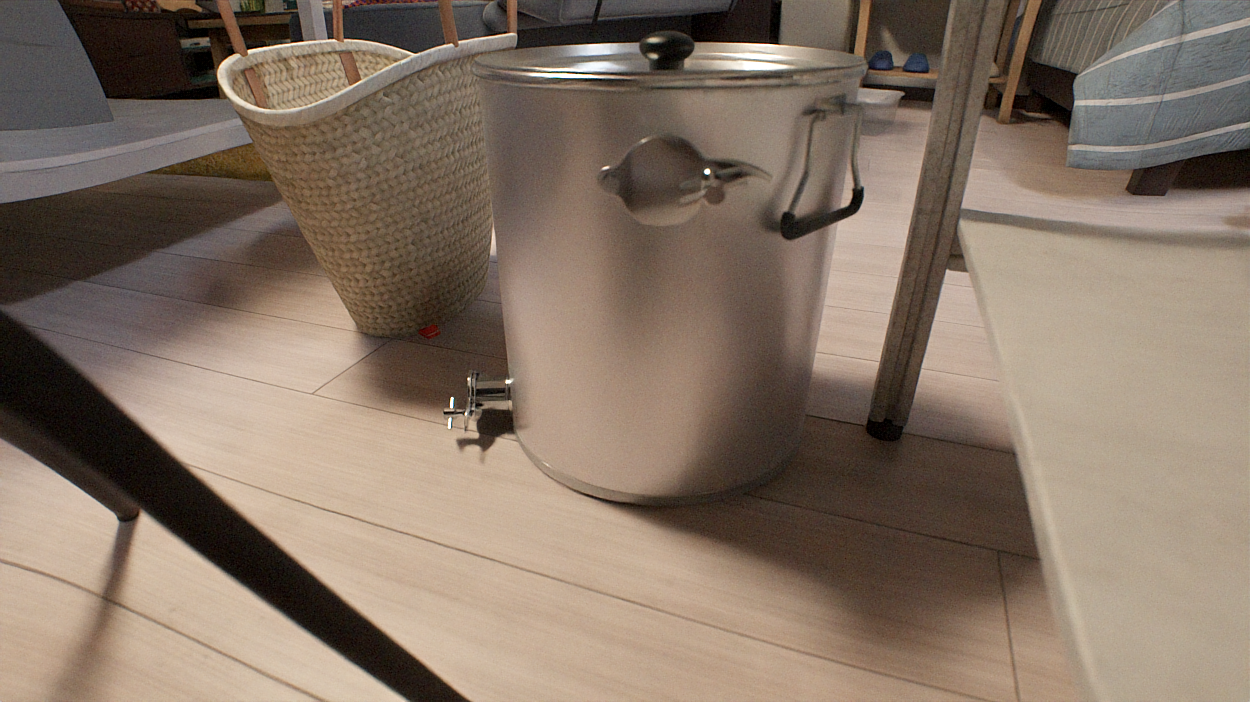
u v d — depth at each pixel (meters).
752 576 0.496
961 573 0.492
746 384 0.515
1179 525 0.216
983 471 0.598
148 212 1.437
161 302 0.979
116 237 1.281
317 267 1.091
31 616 0.470
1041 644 0.432
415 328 0.850
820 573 0.497
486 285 1.011
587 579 0.496
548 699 0.411
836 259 1.084
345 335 0.866
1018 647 0.431
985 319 0.372
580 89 0.409
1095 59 1.632
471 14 1.292
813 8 2.513
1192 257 0.441
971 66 0.475
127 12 2.624
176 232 1.292
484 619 0.466
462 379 0.761
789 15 2.556
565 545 0.527
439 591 0.489
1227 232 0.484
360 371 0.781
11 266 1.140
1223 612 0.188
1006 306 0.373
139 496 0.206
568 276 0.480
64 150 0.888
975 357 0.786
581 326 0.495
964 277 1.010
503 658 0.438
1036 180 1.564
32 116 1.042
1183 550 0.207
